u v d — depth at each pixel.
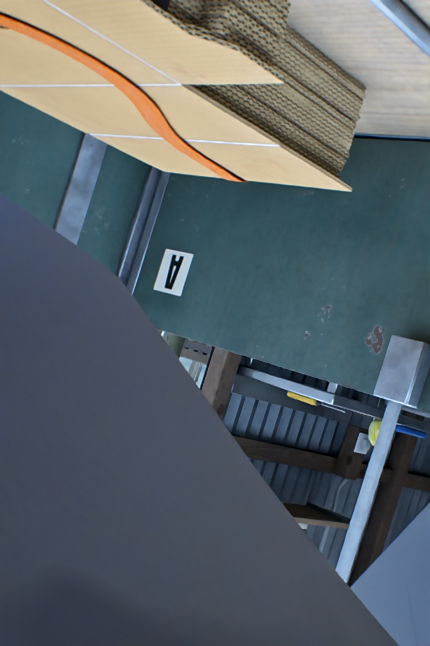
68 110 0.942
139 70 0.714
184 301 1.220
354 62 0.848
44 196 1.190
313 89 0.849
